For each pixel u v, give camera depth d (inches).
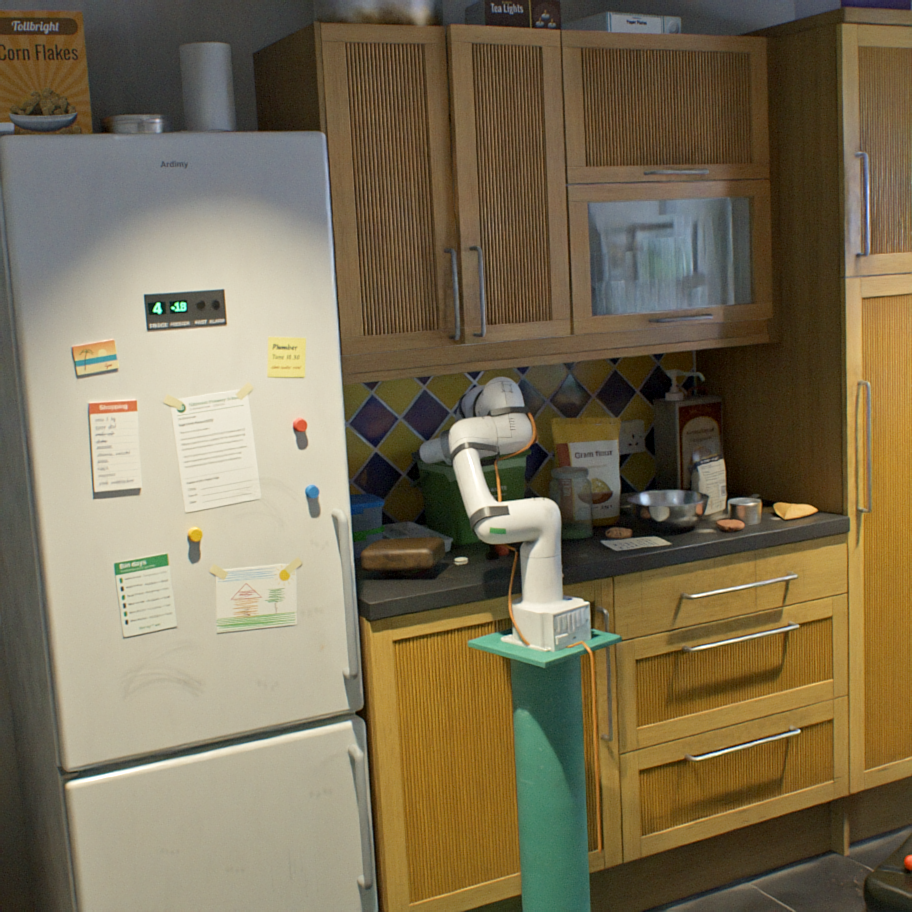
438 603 109.26
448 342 116.63
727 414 144.11
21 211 88.43
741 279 135.25
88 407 91.88
